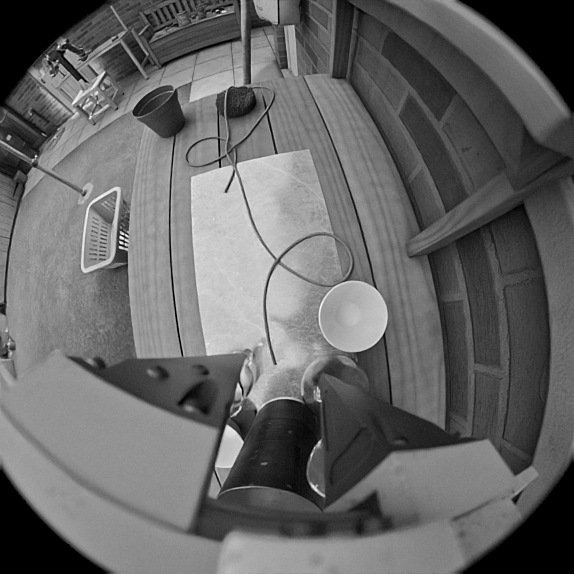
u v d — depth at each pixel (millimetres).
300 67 799
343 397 73
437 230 232
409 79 214
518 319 156
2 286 1462
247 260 351
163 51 1412
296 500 182
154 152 404
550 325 93
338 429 65
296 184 359
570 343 69
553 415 71
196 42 1447
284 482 133
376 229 339
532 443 100
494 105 91
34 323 1402
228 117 395
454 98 156
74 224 1442
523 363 144
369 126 363
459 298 274
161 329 353
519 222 137
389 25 141
